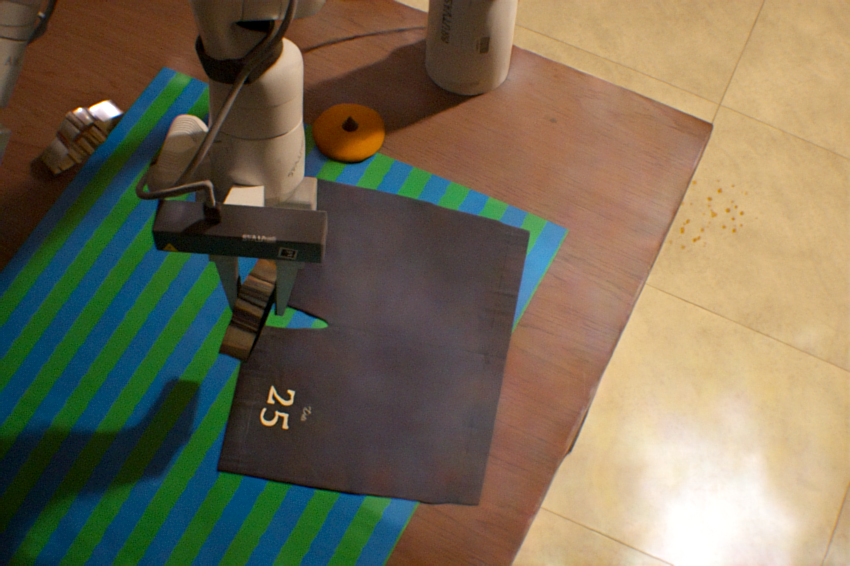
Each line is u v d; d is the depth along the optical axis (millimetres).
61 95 1288
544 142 1271
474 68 1266
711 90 2323
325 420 1088
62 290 1153
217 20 812
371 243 1192
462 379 1115
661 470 1888
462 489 1057
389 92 1301
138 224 1198
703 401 1956
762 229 2147
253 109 863
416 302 1157
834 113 2307
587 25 2403
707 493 1868
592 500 1857
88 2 1366
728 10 2448
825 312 2056
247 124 870
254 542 1025
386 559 1021
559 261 1192
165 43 1332
